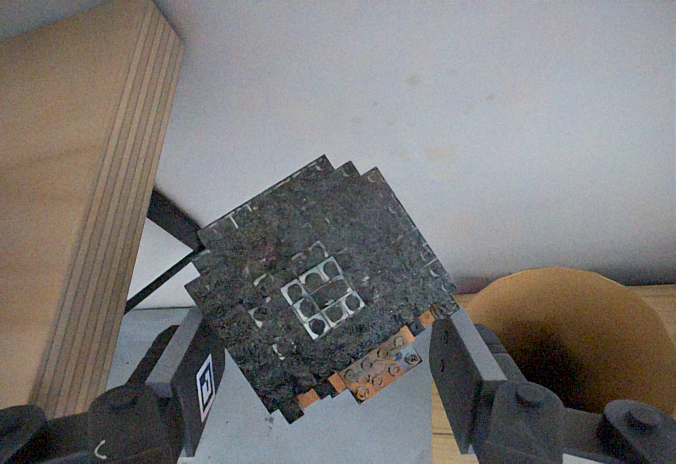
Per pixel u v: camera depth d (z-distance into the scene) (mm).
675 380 171
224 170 225
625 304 191
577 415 85
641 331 190
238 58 159
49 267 106
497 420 77
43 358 99
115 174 120
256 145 205
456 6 135
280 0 137
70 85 130
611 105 168
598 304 205
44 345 100
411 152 202
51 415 100
